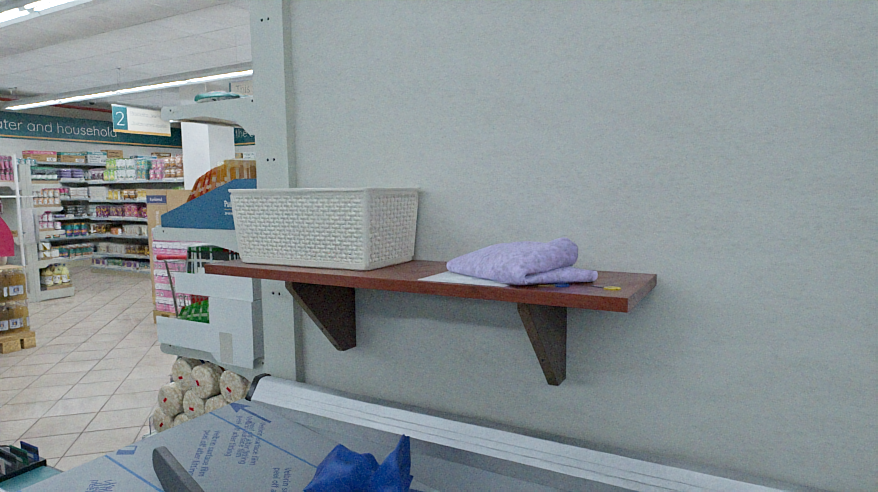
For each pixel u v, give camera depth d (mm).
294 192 1191
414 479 1221
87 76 8807
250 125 1510
